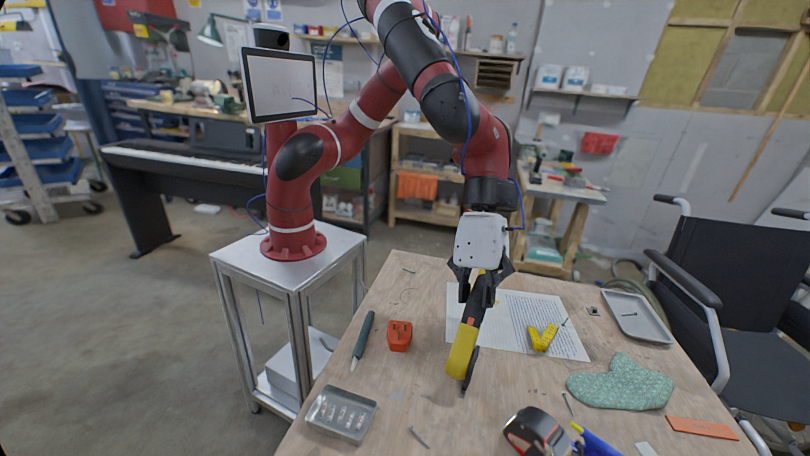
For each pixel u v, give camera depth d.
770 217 2.300
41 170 2.627
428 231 2.844
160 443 1.142
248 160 1.831
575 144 2.517
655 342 0.678
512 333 0.676
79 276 1.918
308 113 0.895
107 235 2.353
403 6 0.573
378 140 2.576
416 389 0.538
